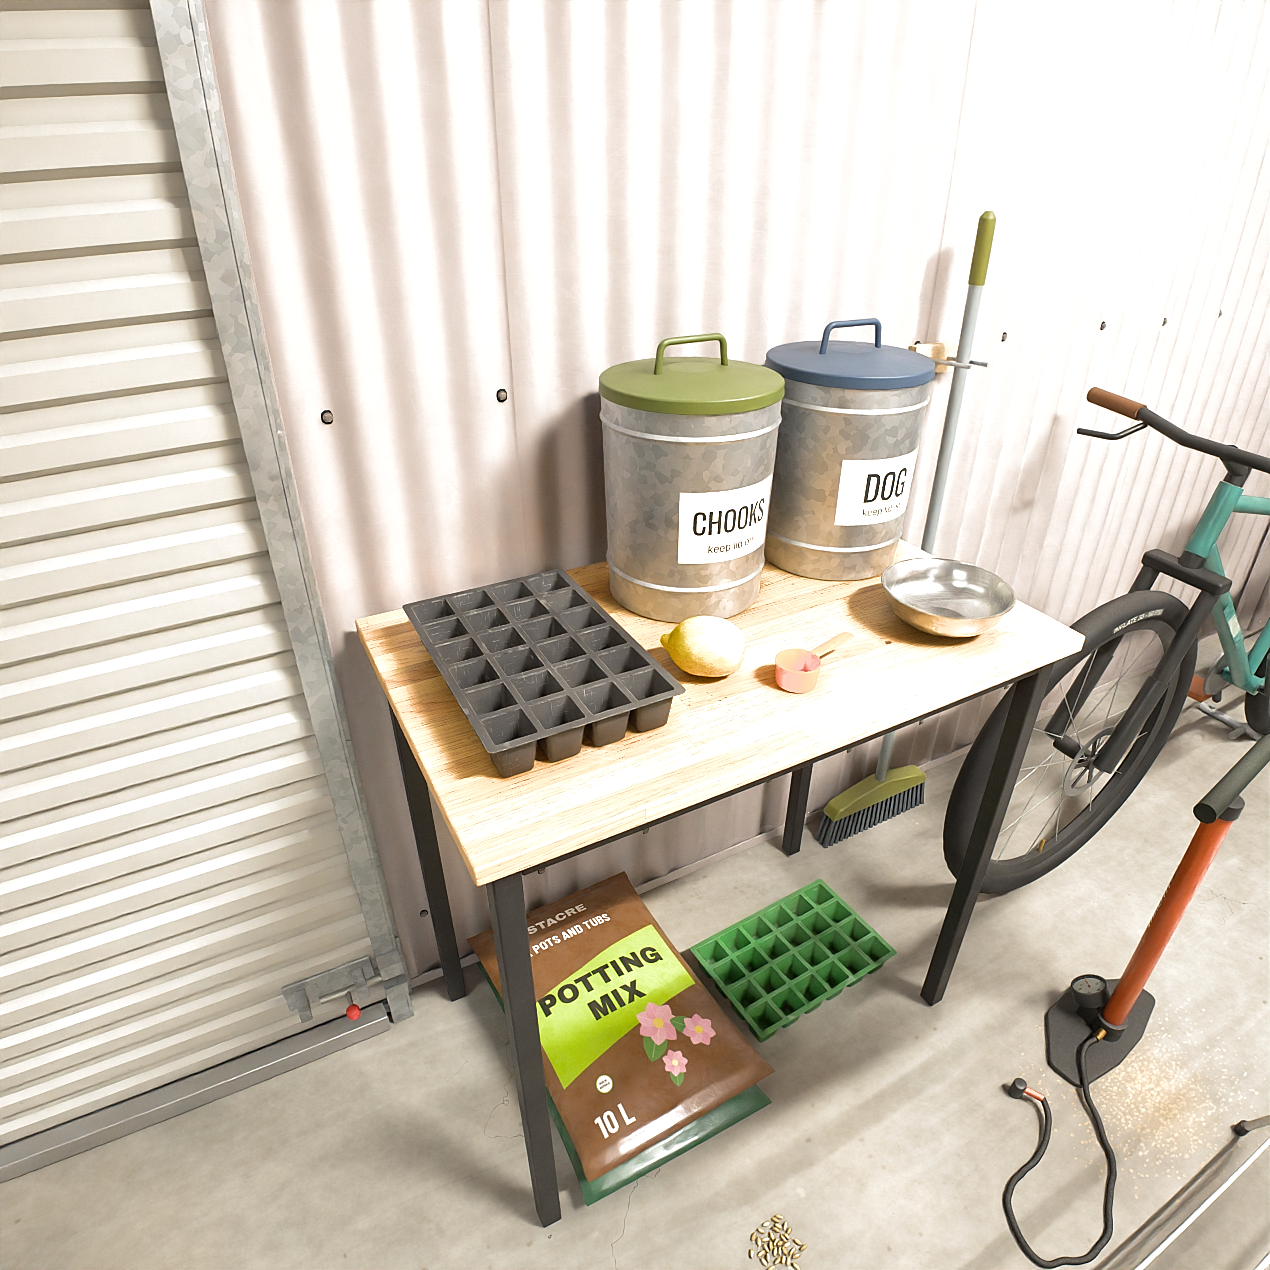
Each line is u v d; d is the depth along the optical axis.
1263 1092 1.290
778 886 1.709
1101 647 1.536
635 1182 1.201
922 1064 1.362
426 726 0.883
